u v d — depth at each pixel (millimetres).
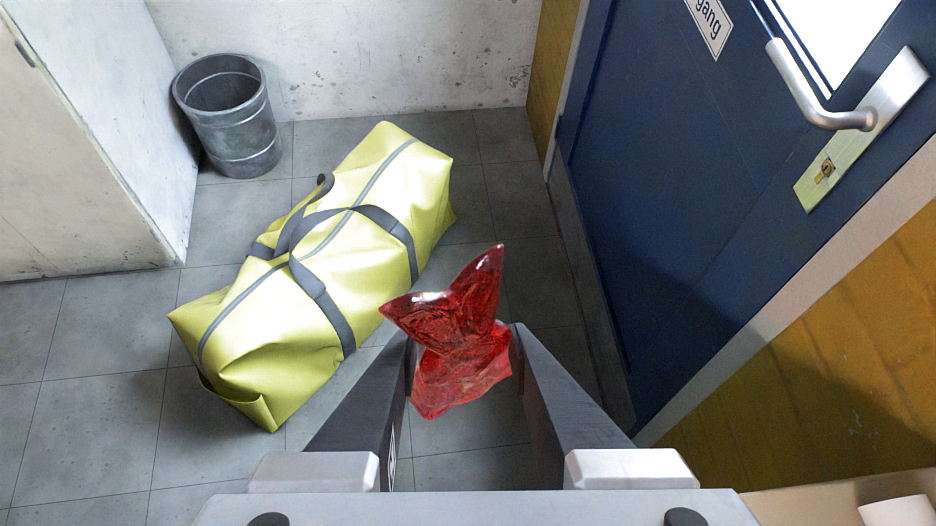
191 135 1826
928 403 544
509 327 211
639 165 1179
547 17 1681
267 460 108
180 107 1612
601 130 1376
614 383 1410
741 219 843
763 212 770
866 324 609
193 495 1356
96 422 1434
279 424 1425
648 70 1098
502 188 1864
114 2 1386
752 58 764
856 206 612
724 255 874
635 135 1185
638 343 1271
